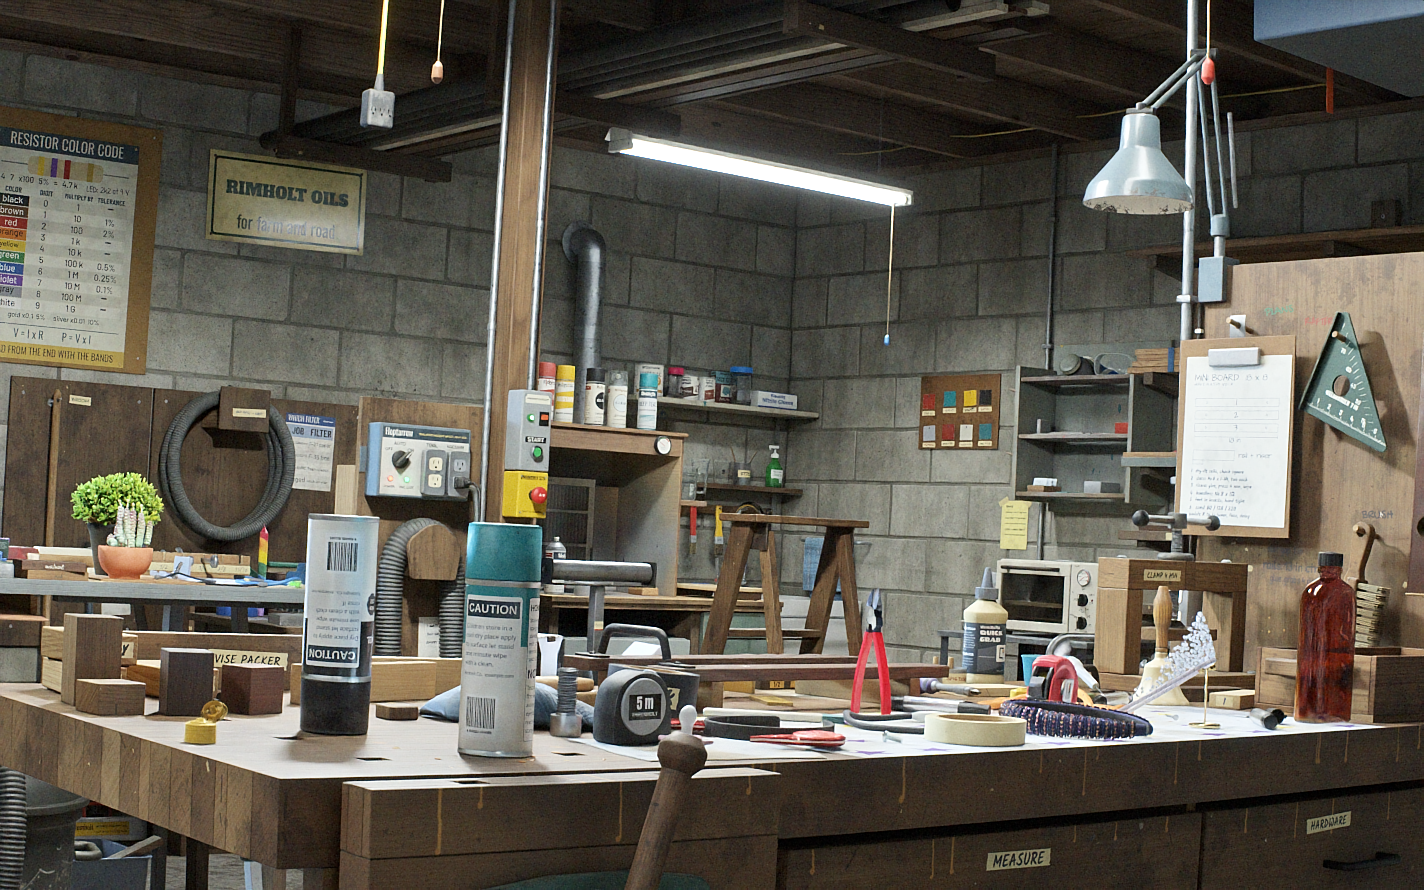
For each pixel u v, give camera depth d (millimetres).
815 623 5578
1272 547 3219
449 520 4901
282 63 6514
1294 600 3179
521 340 4924
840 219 8100
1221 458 3262
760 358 8182
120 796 1753
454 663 2367
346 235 6994
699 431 7986
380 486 4709
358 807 1508
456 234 7282
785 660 2594
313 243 6913
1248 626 3245
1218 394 3274
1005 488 7336
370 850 1494
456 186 7281
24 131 6239
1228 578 3158
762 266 8188
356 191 7018
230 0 5705
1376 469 3077
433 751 1773
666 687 1936
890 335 7841
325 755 1691
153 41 6597
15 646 6239
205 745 1702
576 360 7506
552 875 1591
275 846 1523
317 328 6931
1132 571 3007
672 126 5844
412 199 7166
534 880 1575
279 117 6472
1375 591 3001
